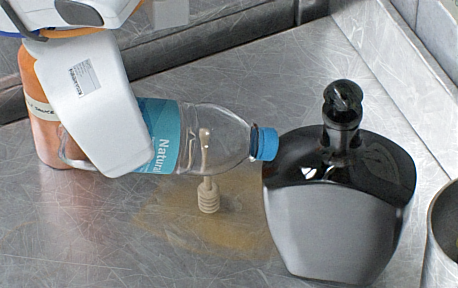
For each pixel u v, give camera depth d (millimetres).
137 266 1229
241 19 1409
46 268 1230
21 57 1216
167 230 1254
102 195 1283
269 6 1413
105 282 1218
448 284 1052
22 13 858
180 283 1215
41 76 882
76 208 1274
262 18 1421
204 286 1213
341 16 1404
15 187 1292
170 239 1248
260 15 1417
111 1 829
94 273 1225
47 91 871
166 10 887
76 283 1218
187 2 888
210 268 1225
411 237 1243
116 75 862
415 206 1266
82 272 1226
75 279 1221
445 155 1276
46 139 1274
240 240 1245
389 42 1309
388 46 1315
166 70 1415
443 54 1244
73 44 891
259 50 1403
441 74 1238
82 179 1297
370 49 1360
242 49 1405
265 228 1253
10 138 1333
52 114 1242
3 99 1344
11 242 1250
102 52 877
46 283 1219
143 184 1291
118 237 1250
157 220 1262
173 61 1410
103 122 866
